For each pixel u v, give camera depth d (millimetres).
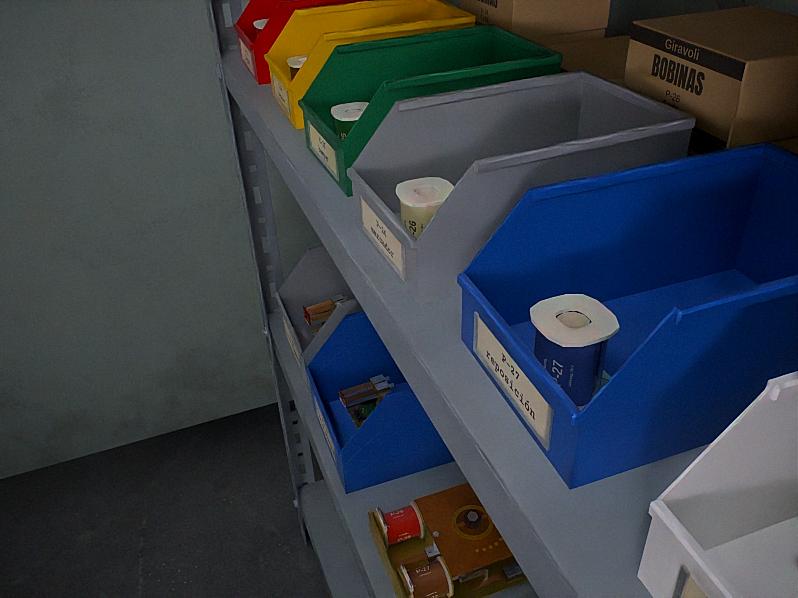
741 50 389
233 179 1292
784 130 406
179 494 1393
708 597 197
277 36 683
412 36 543
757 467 220
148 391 1464
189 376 1482
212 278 1382
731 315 242
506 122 451
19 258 1224
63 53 1086
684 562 205
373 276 394
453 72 461
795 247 342
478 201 349
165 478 1429
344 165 467
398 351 368
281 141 571
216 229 1331
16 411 1376
